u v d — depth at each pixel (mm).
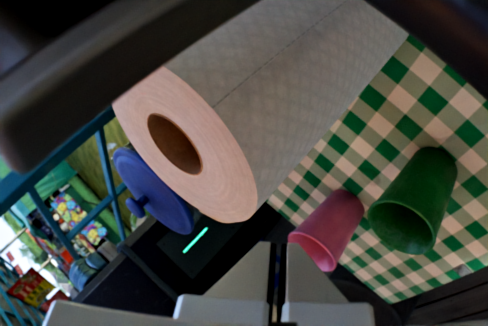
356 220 539
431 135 397
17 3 69
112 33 58
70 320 84
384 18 275
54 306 86
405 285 612
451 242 476
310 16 232
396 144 440
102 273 922
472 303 1704
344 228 521
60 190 7786
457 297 1758
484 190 389
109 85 65
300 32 225
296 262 126
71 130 64
